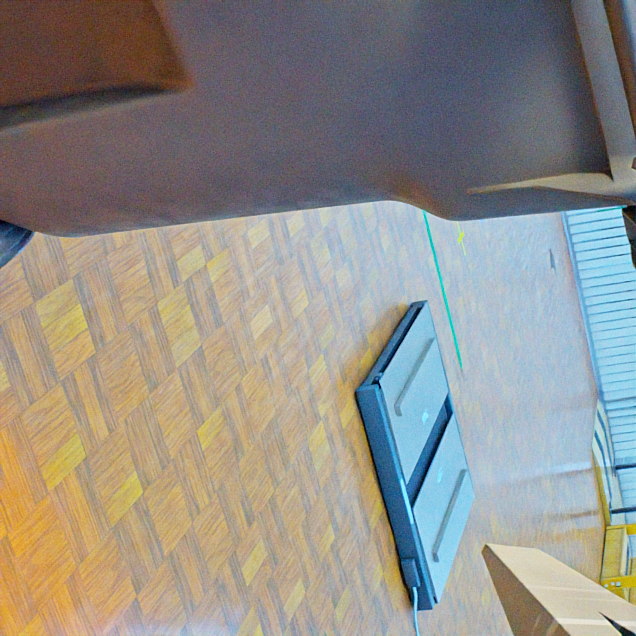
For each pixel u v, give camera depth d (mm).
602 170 1340
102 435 2248
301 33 1302
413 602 3933
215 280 2869
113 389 2318
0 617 1840
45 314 2128
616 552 8765
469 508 4596
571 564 7289
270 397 3077
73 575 2066
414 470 4062
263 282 3163
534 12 1235
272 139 1397
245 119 1386
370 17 1274
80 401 2194
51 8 1410
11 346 2008
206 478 2643
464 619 4584
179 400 2582
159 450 2456
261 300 3129
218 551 2636
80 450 2164
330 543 3315
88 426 2205
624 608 161
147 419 2430
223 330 2866
